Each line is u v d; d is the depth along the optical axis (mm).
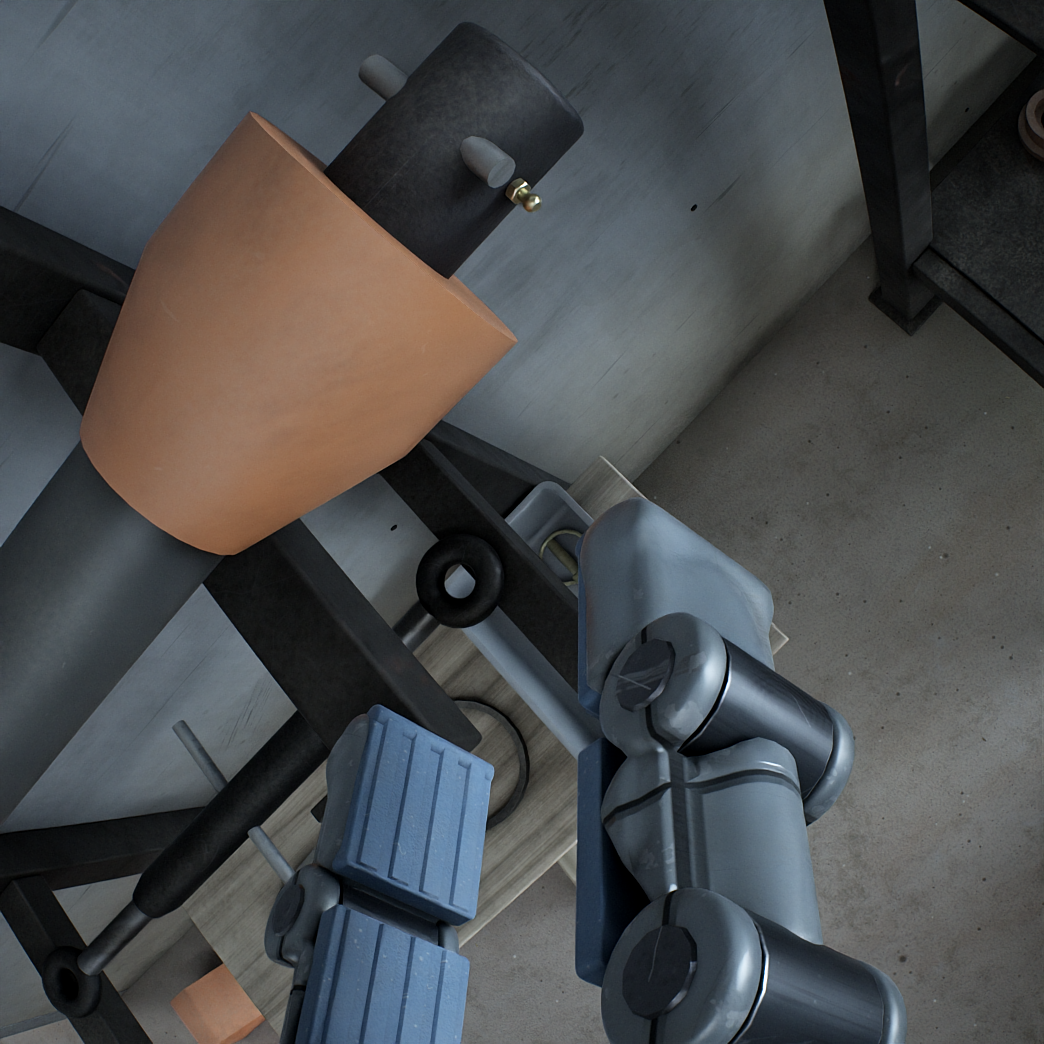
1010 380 1250
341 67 569
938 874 1206
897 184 922
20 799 436
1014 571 1221
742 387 1382
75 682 397
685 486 1395
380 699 404
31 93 451
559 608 752
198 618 916
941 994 1180
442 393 367
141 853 1089
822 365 1345
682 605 114
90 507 373
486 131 345
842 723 108
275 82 547
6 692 390
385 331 335
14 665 387
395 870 140
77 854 1009
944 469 1270
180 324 336
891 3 663
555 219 830
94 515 373
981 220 1096
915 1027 1185
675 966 77
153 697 965
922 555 1267
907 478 1286
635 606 114
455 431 945
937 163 1315
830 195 1154
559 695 1085
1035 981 1138
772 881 86
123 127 502
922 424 1287
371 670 407
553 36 663
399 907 144
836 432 1328
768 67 863
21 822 964
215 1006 1469
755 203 1044
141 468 359
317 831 1175
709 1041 72
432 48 603
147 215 557
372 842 141
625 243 932
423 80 349
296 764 786
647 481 1415
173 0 464
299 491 372
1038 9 433
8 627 384
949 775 1219
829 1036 77
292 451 353
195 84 512
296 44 536
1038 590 1207
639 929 83
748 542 1354
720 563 126
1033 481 1225
